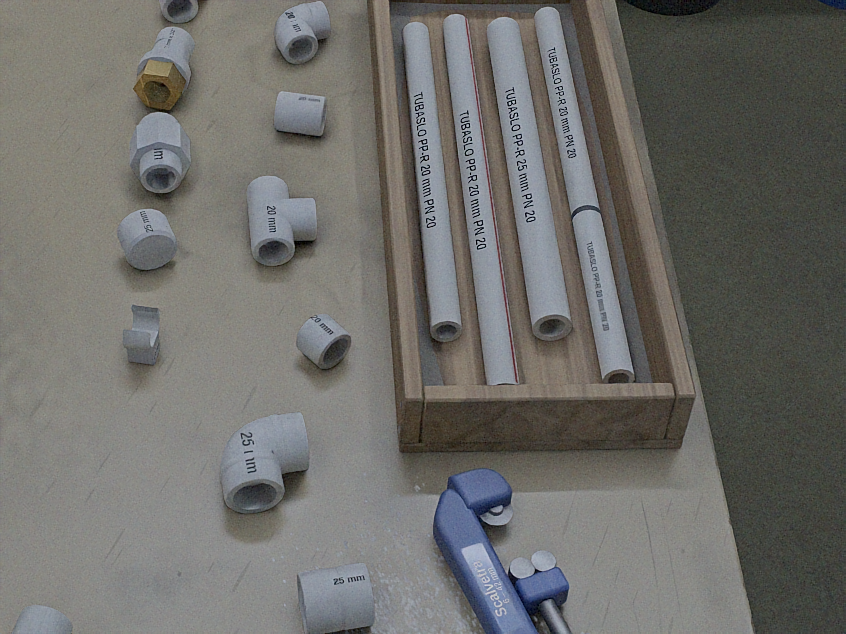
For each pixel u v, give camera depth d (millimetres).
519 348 953
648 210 984
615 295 966
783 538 1915
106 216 1021
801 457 2003
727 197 2335
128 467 884
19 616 791
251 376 935
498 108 1091
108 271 987
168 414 912
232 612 824
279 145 1079
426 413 876
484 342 936
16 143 1064
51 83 1109
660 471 905
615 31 1192
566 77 1107
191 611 823
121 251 1000
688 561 864
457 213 1032
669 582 854
